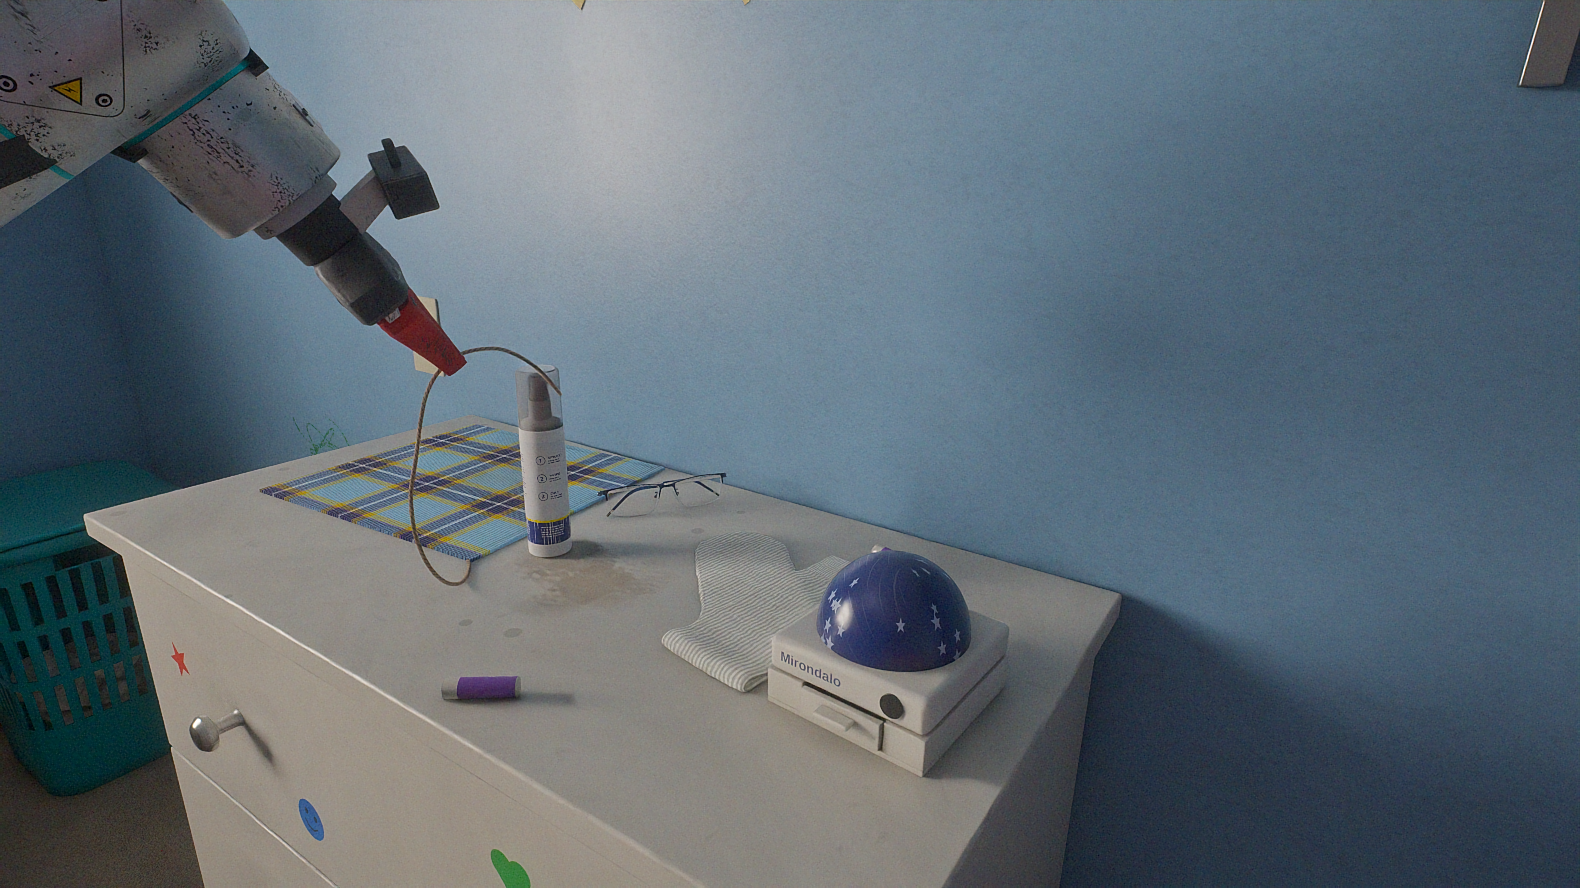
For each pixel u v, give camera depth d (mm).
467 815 574
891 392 812
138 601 855
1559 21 490
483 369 1167
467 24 1011
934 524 822
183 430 1811
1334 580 638
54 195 1730
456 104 1059
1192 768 738
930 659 513
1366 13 546
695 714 550
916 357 787
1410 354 577
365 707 622
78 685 1664
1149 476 695
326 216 577
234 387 1620
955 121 711
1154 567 712
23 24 382
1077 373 707
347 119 1196
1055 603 703
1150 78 622
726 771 499
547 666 599
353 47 1146
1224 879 748
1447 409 574
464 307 1155
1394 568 615
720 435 950
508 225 1062
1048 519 754
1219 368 645
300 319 1414
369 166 1195
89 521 828
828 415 860
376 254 591
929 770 504
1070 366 709
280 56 1248
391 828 650
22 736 1602
